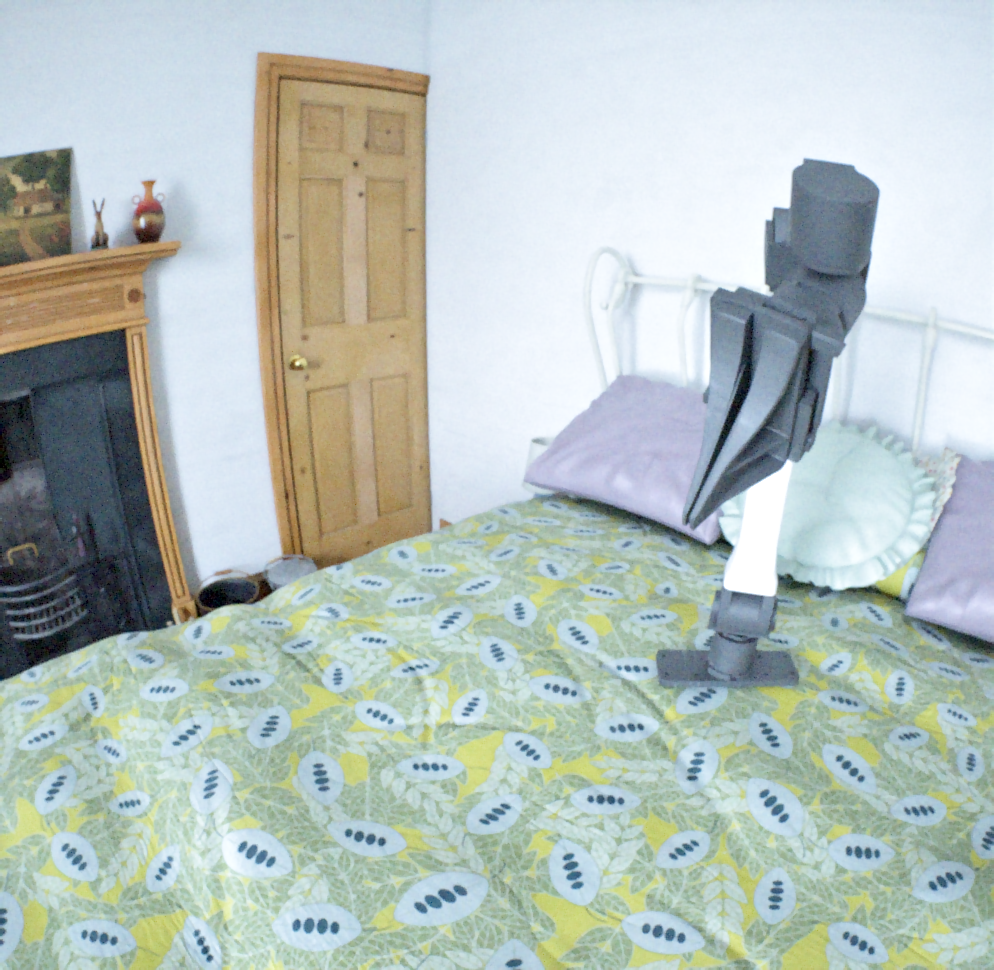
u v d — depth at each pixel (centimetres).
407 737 67.9
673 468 122.9
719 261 148.0
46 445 166.3
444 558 112.5
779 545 102.9
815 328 28.1
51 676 71.9
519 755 64.6
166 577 192.2
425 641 85.6
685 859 48.4
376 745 66.2
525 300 203.6
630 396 149.2
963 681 67.4
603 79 155.0
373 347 231.9
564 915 43.9
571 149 171.9
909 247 108.8
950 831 44.0
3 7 91.7
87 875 41.0
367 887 45.7
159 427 180.3
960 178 93.3
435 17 195.9
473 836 53.3
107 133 137.0
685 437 127.1
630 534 121.8
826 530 98.0
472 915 43.4
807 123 116.9
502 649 83.5
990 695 63.4
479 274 216.8
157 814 51.6
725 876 45.8
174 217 163.1
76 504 174.8
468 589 100.5
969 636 84.2
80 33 115.6
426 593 99.4
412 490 265.9
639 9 137.2
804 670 75.2
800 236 31.1
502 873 48.5
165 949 36.4
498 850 51.5
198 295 177.6
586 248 179.1
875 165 108.2
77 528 170.2
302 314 207.2
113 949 34.2
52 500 173.2
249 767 58.9
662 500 119.5
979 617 73.7
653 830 52.3
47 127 122.1
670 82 140.0
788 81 116.0
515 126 185.1
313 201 196.0
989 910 31.9
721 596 68.6
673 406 138.5
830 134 113.7
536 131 179.4
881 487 97.8
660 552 111.6
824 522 99.2
